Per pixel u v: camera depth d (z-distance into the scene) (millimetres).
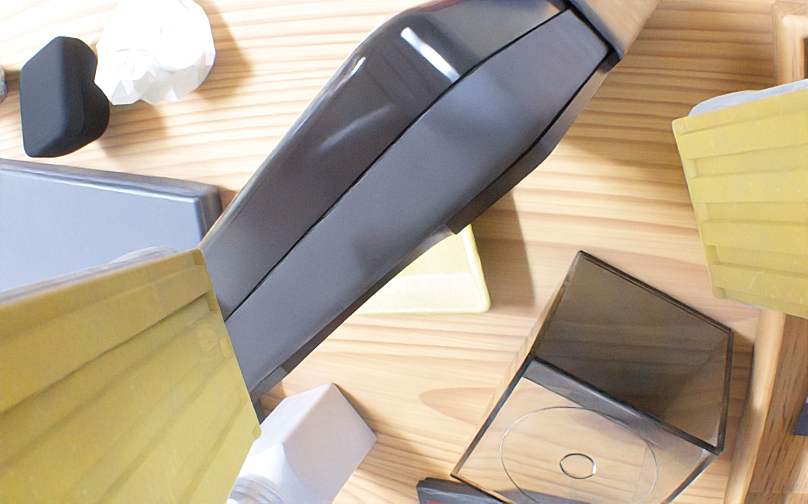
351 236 90
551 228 291
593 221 282
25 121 340
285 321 102
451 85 78
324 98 82
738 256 76
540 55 95
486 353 336
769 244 68
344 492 437
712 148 74
